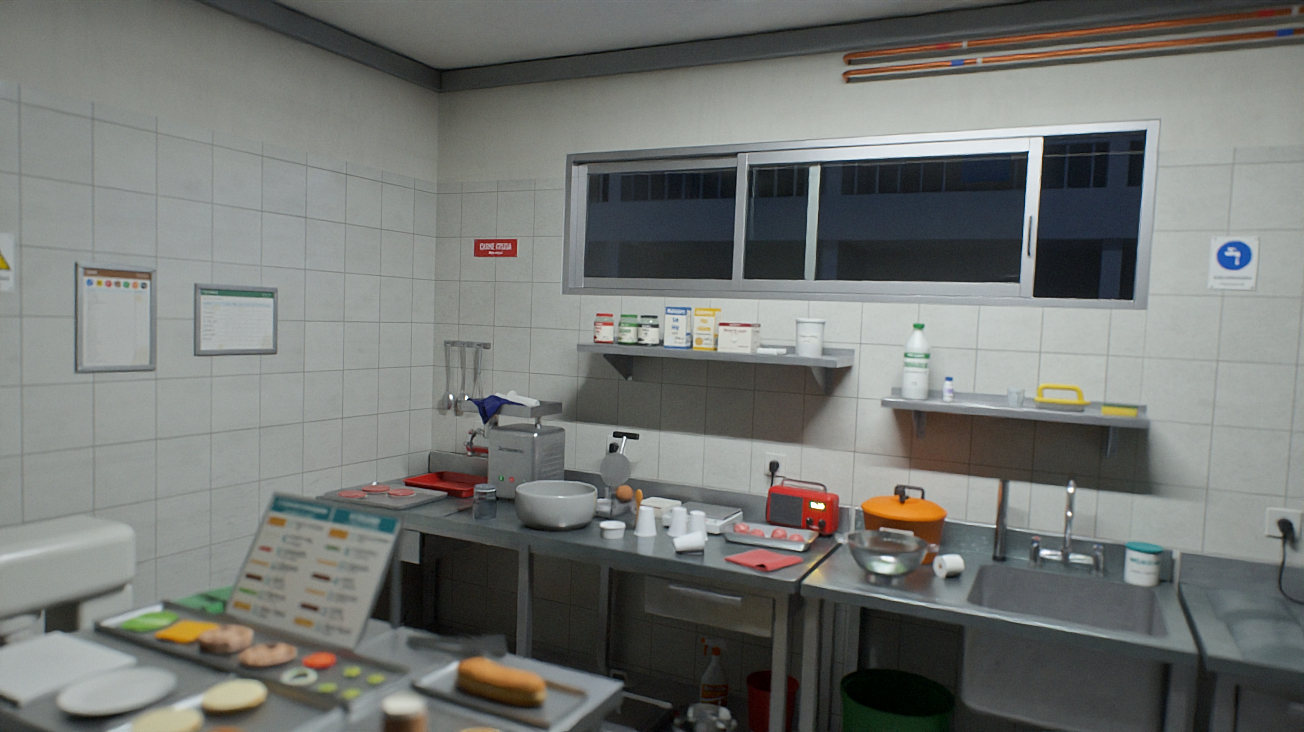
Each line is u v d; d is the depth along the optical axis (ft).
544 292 12.199
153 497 9.259
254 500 10.417
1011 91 9.388
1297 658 6.794
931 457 9.913
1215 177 8.579
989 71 9.479
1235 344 8.560
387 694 5.544
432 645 6.221
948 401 9.381
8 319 7.894
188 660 5.947
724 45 10.685
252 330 10.220
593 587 12.028
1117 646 7.098
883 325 10.097
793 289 10.625
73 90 8.280
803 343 9.888
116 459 8.873
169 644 6.194
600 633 11.689
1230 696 6.828
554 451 11.320
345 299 11.511
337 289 11.376
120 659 5.805
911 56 9.842
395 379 12.456
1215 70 8.550
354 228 11.574
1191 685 8.611
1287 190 8.323
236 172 9.915
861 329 10.214
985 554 9.581
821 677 10.323
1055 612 8.936
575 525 9.950
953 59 9.641
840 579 8.429
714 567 8.695
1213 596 8.346
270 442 10.573
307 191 10.837
